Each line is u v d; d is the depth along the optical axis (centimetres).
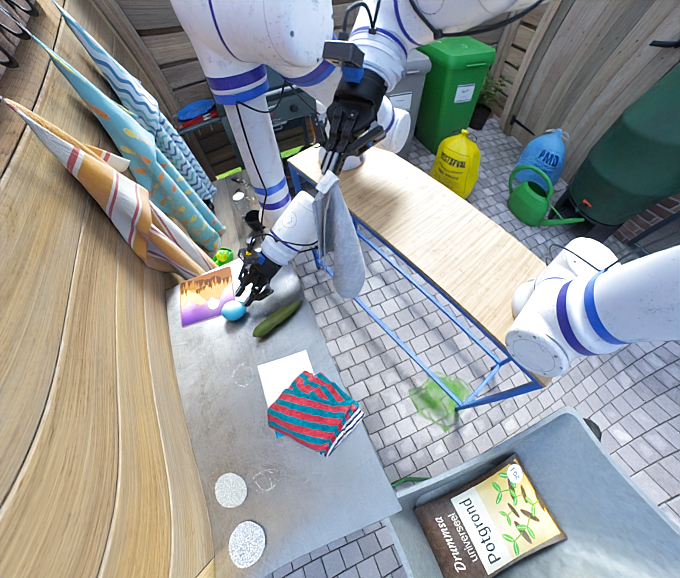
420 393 153.6
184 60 149.7
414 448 139.1
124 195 63.9
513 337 55.2
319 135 40.5
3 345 35.5
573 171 217.3
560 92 198.1
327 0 35.6
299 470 63.1
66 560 34.5
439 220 96.3
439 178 207.1
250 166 67.5
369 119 38.2
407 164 111.3
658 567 75.7
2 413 33.3
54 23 84.4
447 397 151.5
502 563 82.4
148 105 99.6
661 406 139.5
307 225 72.1
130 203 65.8
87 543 36.2
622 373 149.0
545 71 201.8
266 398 72.2
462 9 26.9
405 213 98.2
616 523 79.7
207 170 220.5
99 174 57.4
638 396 142.2
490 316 78.8
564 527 86.6
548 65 198.1
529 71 213.3
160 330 77.3
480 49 170.5
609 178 143.8
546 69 200.5
